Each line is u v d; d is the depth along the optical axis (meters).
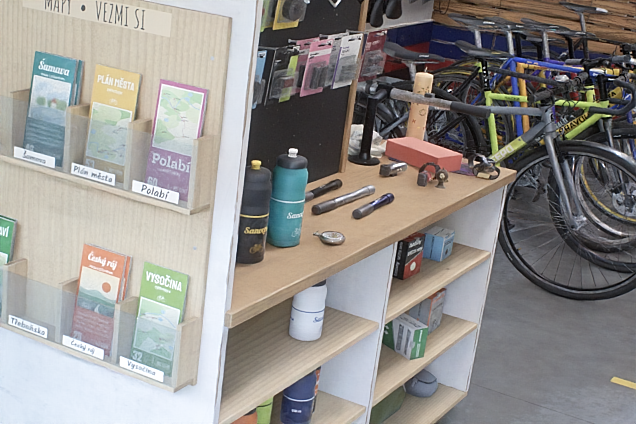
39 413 2.411
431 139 5.234
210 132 1.991
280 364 2.478
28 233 2.277
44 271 2.281
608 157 4.360
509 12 7.514
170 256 2.106
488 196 3.291
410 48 7.585
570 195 6.083
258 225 2.306
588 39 6.661
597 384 3.875
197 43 1.959
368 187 2.869
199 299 2.096
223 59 1.940
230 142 1.991
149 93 2.038
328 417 2.758
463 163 3.269
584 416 3.638
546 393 3.768
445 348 3.221
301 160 2.399
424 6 7.669
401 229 2.655
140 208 2.114
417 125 3.315
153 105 2.040
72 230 2.215
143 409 2.255
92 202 2.171
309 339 2.603
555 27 5.818
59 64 2.109
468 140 5.441
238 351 2.518
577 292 4.590
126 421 2.287
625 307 4.591
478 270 3.365
